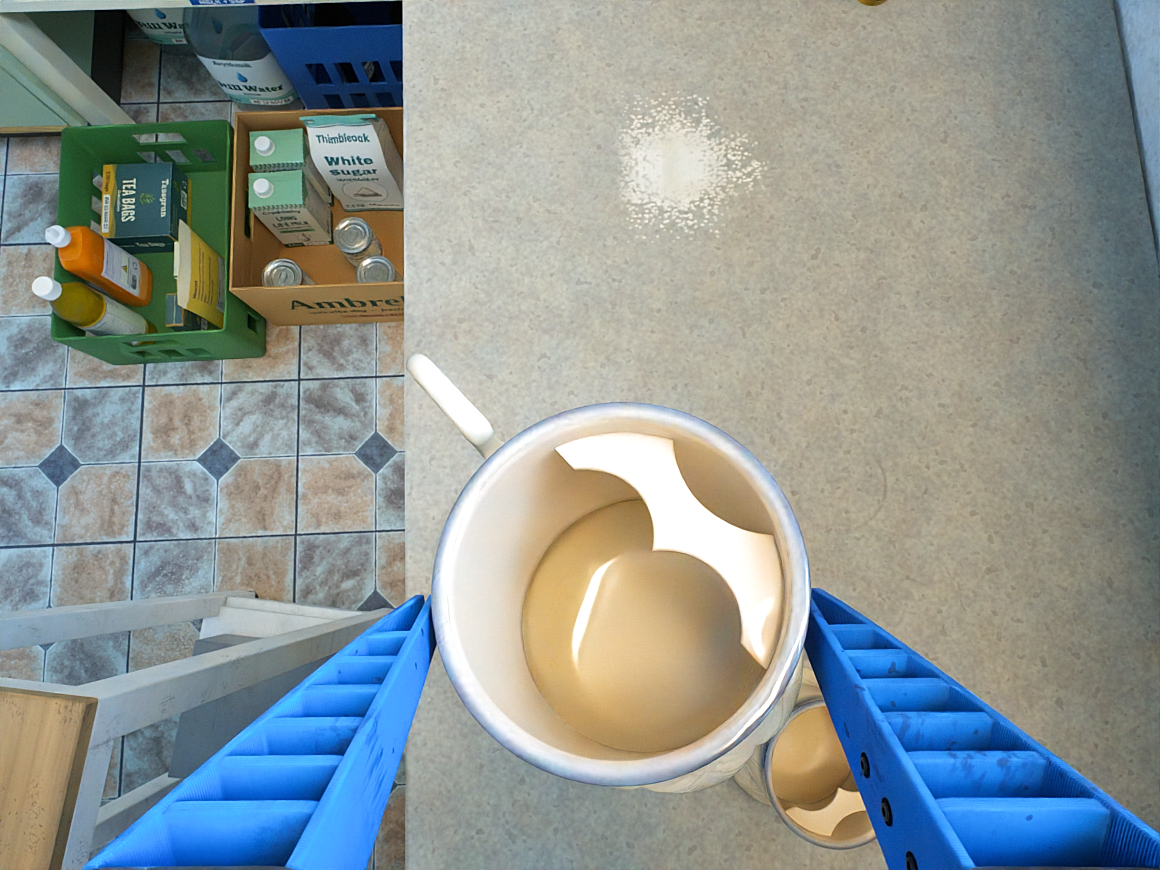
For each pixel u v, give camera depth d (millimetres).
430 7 578
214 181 1515
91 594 1387
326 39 1292
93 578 1392
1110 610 503
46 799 479
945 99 565
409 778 486
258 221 1397
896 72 568
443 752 489
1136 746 489
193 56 1567
